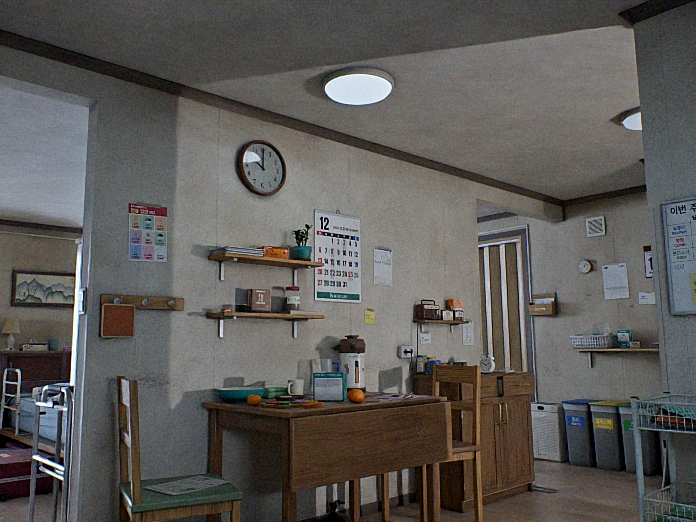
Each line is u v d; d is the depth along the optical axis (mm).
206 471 2951
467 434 3700
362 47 2694
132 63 2823
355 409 2671
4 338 6087
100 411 2647
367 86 2956
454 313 4268
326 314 3574
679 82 2278
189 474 2890
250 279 3244
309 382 3433
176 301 2927
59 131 3694
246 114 3338
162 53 2730
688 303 2176
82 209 5761
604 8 2401
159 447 2807
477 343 4532
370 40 2633
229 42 2638
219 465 2886
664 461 4125
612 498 3924
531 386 4151
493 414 3909
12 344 5971
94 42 2626
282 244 3414
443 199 4449
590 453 4940
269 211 3379
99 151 2772
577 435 5005
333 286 3627
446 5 2368
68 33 2549
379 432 2717
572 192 5305
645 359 4984
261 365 3231
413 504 3826
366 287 3819
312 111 3420
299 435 2421
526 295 5839
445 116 3515
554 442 5166
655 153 2320
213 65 2851
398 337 3965
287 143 3519
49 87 2655
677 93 2280
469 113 3473
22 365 5994
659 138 2314
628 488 4191
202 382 2989
